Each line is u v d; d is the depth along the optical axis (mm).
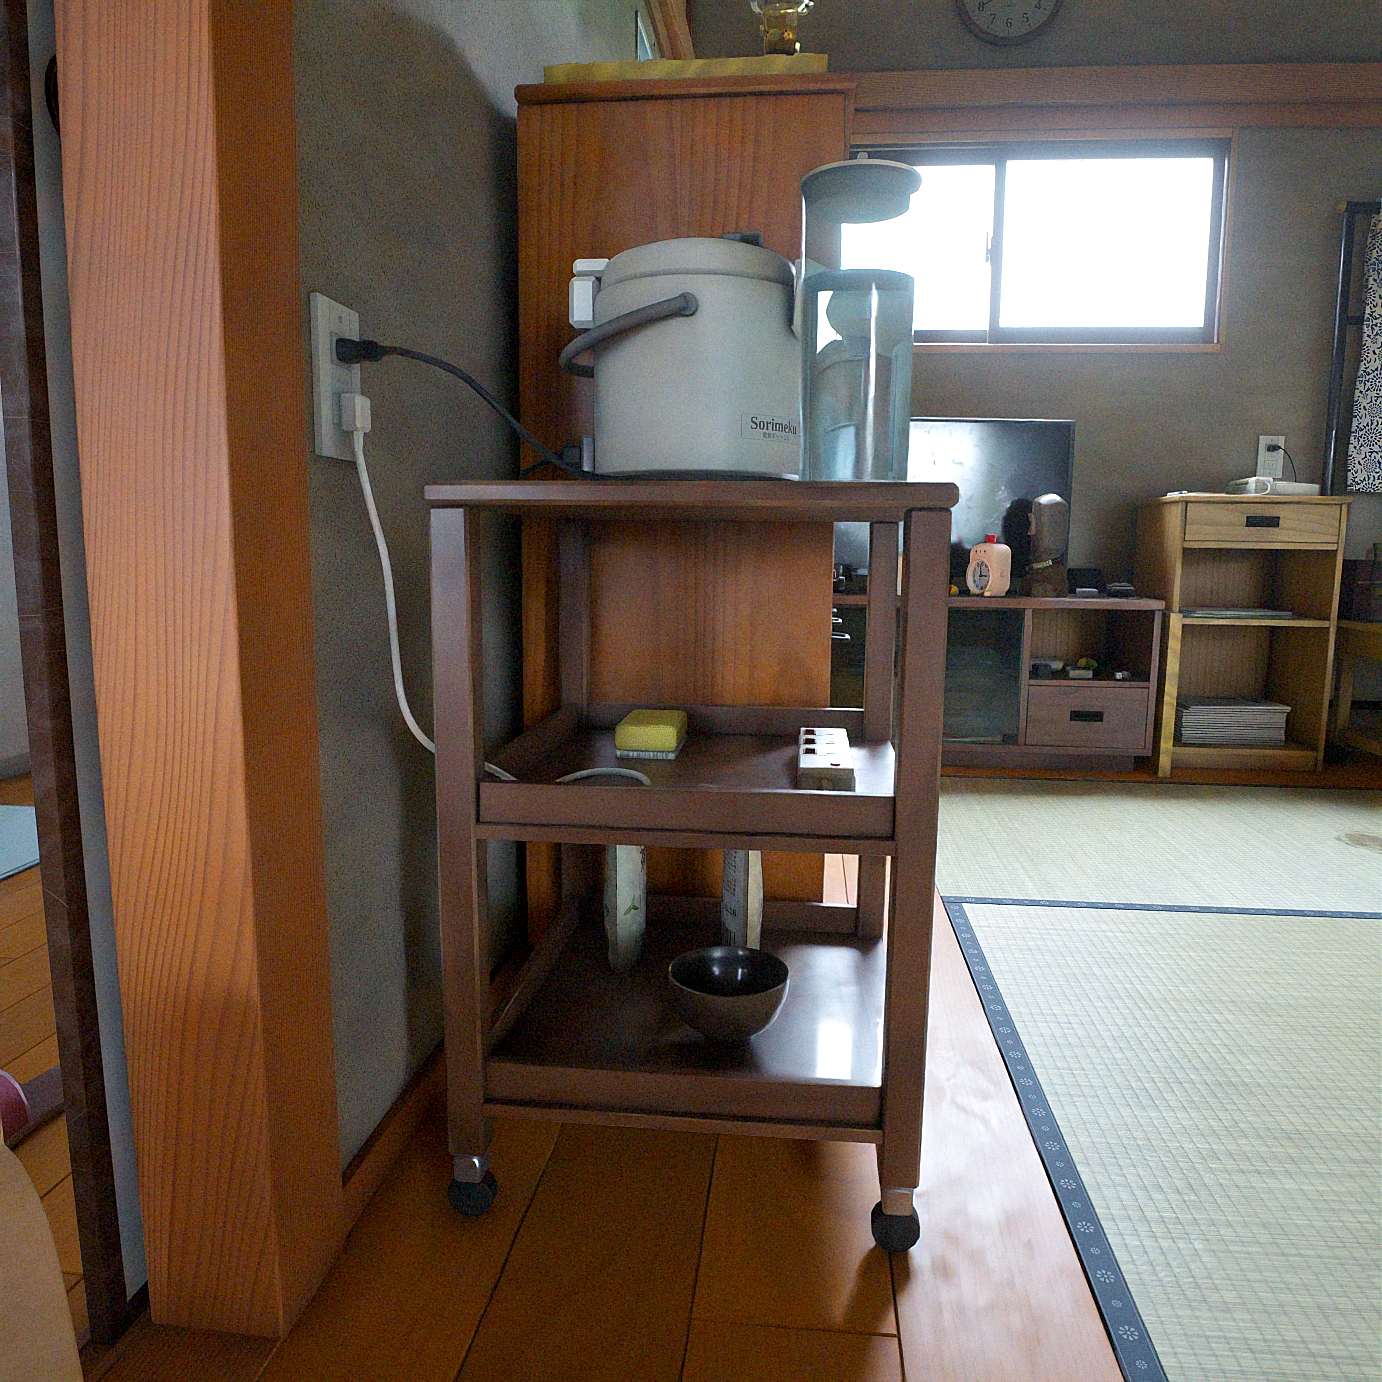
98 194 607
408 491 949
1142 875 1778
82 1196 683
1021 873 1786
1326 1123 1000
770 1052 919
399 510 929
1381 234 2666
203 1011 680
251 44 630
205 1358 690
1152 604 2505
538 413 1199
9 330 600
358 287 829
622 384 939
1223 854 1903
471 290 1108
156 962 678
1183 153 2794
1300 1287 772
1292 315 2809
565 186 1158
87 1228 687
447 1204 869
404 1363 695
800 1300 761
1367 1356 702
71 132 604
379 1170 889
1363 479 2764
